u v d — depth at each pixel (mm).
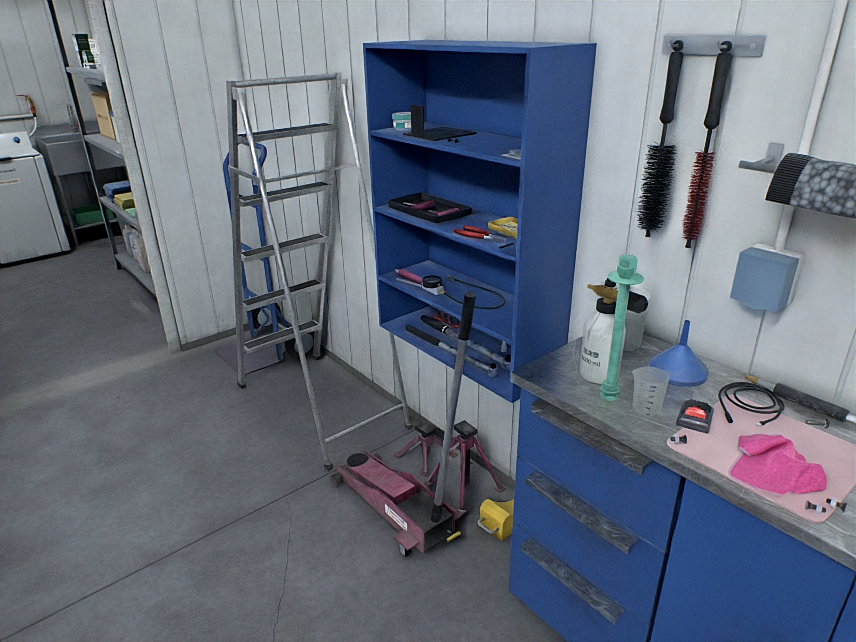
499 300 2039
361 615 1924
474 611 1929
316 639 1853
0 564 2135
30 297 4227
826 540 1034
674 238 1561
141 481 2507
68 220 5087
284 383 3161
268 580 2051
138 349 3522
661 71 1458
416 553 2142
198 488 2463
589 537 1520
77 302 4135
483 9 1820
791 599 1134
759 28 1270
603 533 1427
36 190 4707
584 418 1389
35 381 3228
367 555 2138
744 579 1201
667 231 1571
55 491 2464
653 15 1433
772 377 1471
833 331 1334
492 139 1837
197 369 3306
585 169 1709
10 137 4893
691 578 1305
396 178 2158
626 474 1361
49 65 5049
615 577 1490
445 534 2151
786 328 1410
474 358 2053
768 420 1319
